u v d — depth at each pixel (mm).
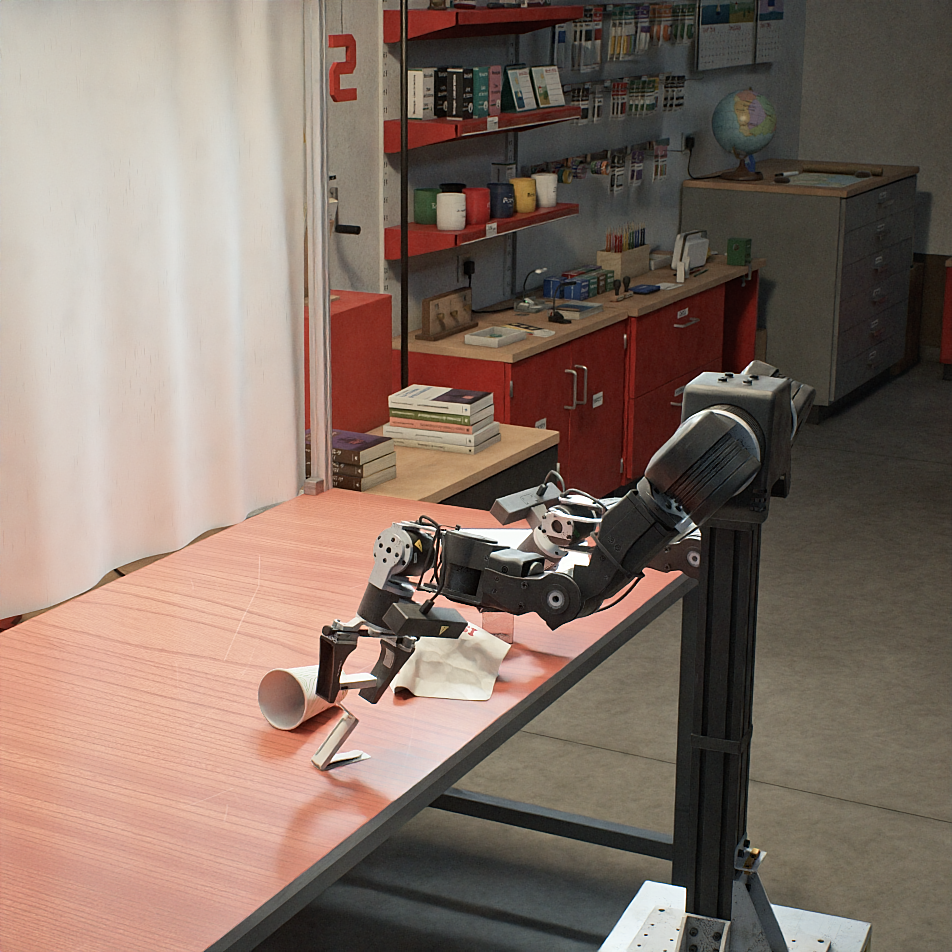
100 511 3005
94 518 2977
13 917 1957
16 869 2060
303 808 2213
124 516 3073
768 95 8093
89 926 1940
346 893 3619
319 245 3401
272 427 3404
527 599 2183
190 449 3196
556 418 5605
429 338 5441
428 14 5157
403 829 3886
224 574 3048
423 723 2461
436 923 3509
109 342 2977
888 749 4299
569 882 3669
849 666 4803
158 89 2985
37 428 2813
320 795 2247
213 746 2384
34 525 2840
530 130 6101
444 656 2587
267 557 3136
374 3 5200
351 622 2270
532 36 6027
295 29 3327
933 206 8312
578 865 3738
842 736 4369
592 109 6343
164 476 3123
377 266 5398
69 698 2535
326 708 2478
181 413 3146
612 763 4213
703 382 2242
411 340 5453
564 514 2587
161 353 3072
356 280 5307
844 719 4468
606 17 6500
